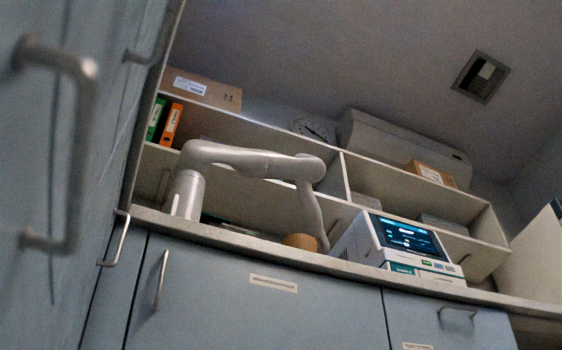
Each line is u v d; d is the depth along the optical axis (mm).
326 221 1866
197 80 2050
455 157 2743
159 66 703
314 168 1452
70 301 493
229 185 1723
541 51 2476
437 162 2654
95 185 487
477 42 2465
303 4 2337
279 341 888
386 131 2589
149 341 773
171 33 664
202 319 856
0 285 200
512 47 2473
